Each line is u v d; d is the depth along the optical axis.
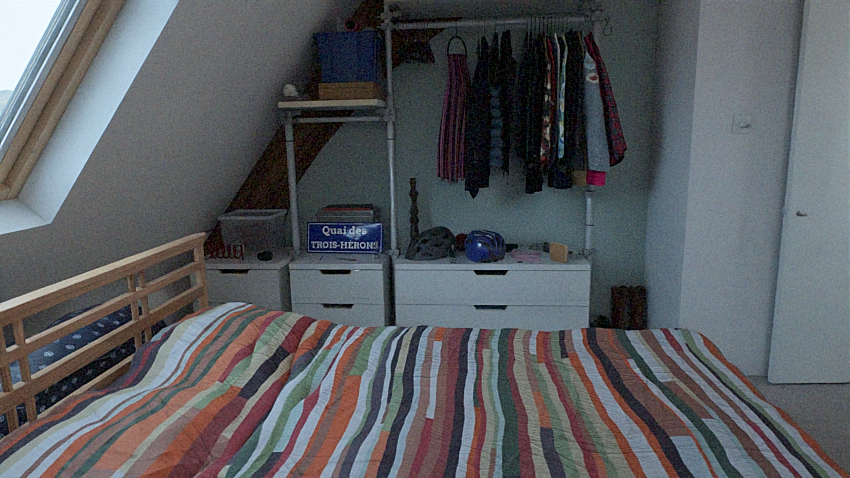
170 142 2.474
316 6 2.905
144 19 1.891
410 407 1.615
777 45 2.684
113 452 1.266
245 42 2.478
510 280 3.181
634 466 1.322
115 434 1.326
